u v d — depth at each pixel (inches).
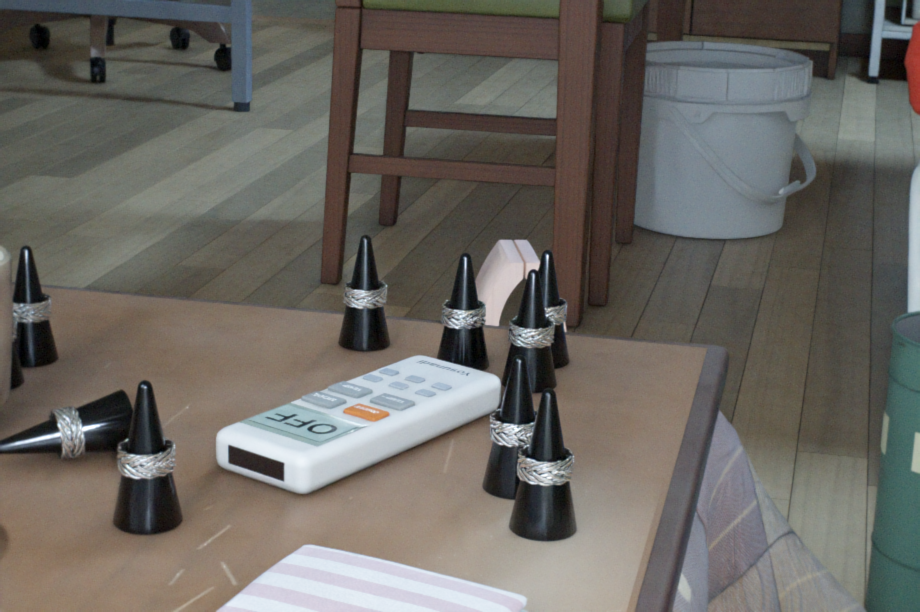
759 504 38.88
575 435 33.69
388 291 96.69
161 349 37.93
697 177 108.58
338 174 95.62
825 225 114.19
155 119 141.90
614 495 30.92
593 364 37.81
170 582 27.11
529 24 91.72
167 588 26.91
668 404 35.52
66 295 41.57
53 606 26.22
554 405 28.72
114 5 145.96
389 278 99.19
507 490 30.55
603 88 91.60
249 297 94.81
